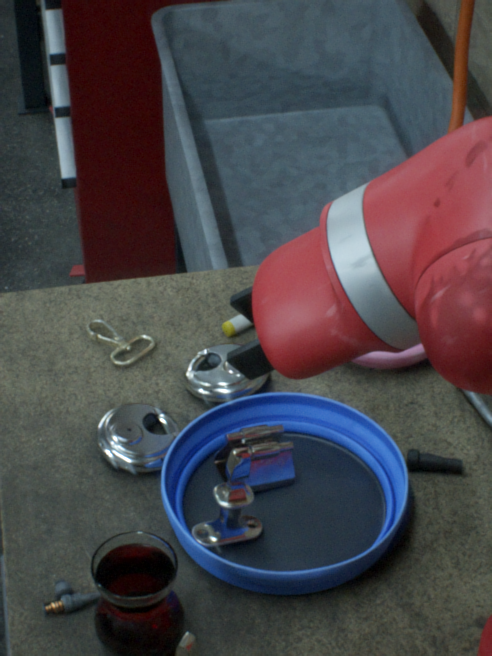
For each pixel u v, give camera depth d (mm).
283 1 1909
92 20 2055
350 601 950
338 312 611
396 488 1012
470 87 1827
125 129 2195
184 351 1145
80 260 2654
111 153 2220
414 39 1839
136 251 2361
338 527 996
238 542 985
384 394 1107
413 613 942
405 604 948
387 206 593
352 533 993
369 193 607
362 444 1051
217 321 1174
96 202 2279
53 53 2112
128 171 2249
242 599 951
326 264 606
